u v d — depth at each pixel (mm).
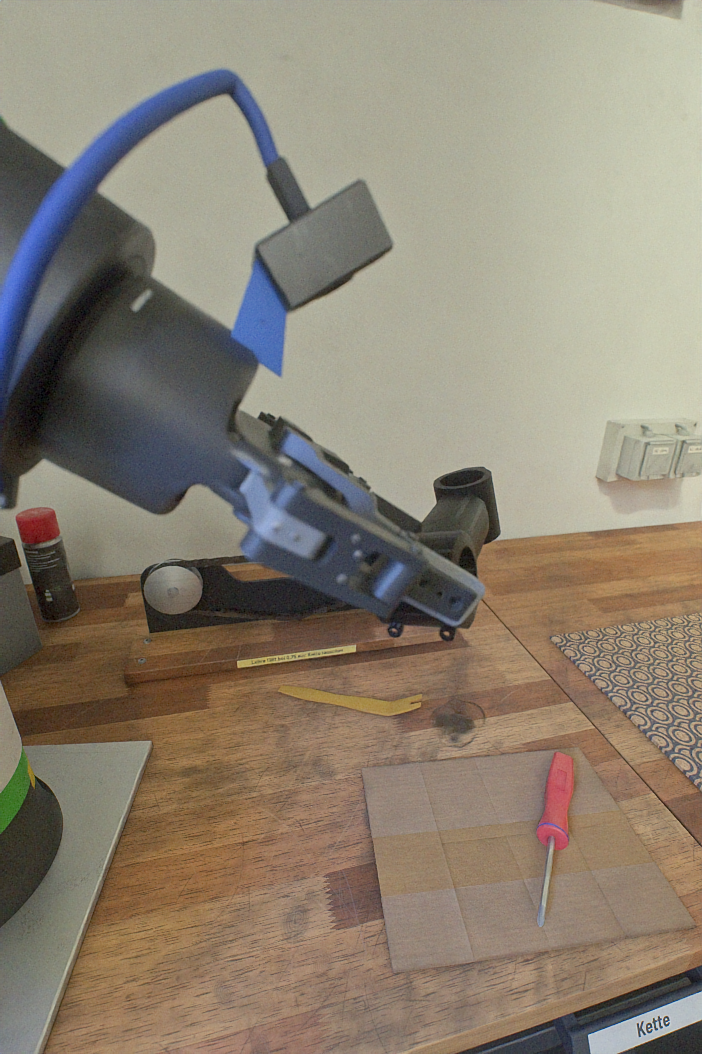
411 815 432
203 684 593
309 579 142
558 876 384
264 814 436
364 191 148
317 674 614
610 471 989
